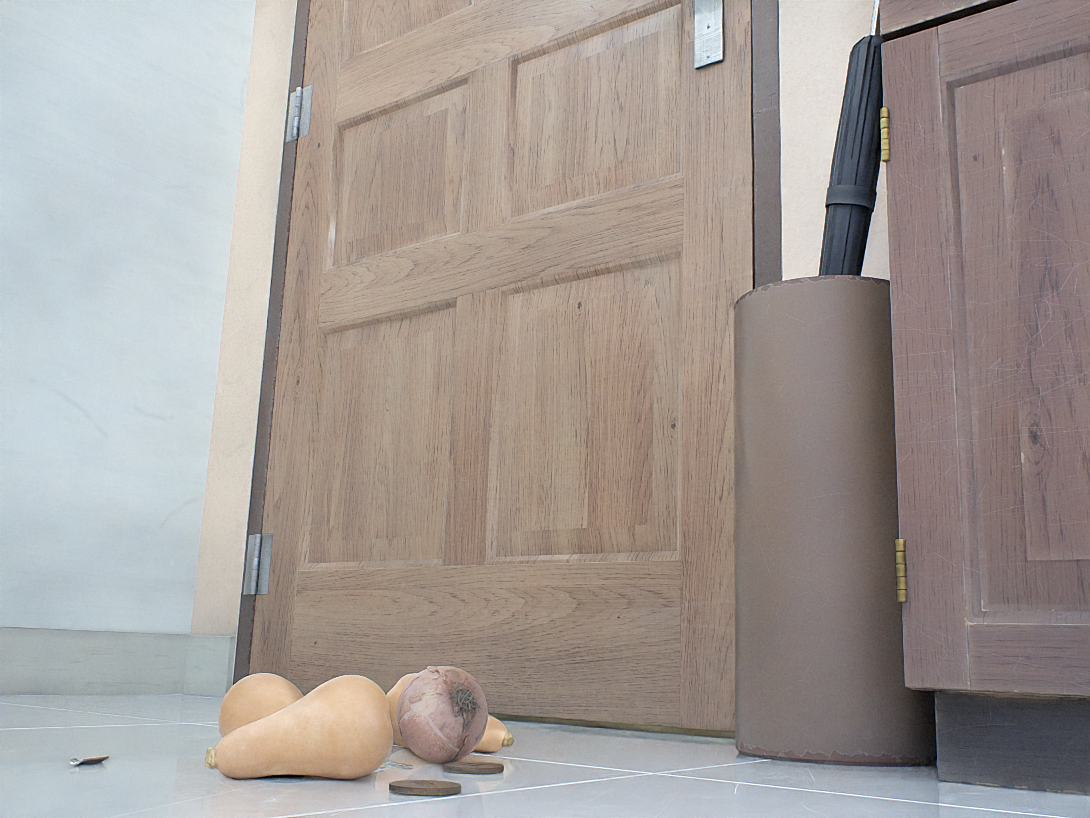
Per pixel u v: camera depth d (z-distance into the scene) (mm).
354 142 1913
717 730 1274
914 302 904
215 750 716
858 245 1076
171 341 1945
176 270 1970
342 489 1756
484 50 1749
